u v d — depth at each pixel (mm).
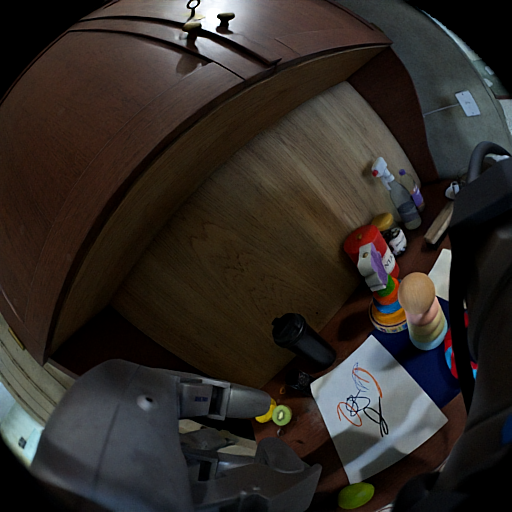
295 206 479
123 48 86
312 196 483
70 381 286
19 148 78
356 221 526
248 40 117
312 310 554
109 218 168
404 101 324
